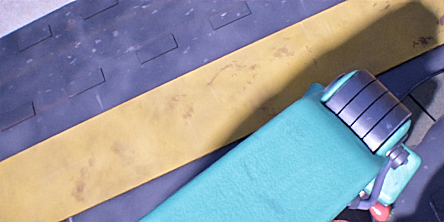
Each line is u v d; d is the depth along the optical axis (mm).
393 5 777
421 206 726
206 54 792
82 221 760
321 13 783
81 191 762
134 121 775
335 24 778
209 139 761
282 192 351
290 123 379
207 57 791
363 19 776
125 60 810
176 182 760
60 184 766
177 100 776
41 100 809
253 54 779
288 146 369
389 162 412
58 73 823
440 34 763
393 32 769
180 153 761
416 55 760
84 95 798
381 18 774
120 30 834
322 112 394
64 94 806
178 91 778
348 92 403
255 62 777
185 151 761
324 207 354
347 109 402
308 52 774
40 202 764
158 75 792
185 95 776
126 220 756
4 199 769
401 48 764
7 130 799
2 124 804
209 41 796
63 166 771
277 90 767
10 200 768
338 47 771
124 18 842
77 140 777
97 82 802
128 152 767
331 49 772
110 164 766
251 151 360
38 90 818
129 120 776
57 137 780
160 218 322
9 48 863
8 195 770
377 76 766
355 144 389
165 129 769
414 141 725
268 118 760
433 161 736
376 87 409
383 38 769
